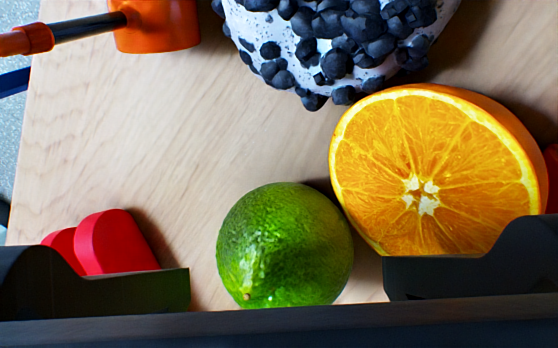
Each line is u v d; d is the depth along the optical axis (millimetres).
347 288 211
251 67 152
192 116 197
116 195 235
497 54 146
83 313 74
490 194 125
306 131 181
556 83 144
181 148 207
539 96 147
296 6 131
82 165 234
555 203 133
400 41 128
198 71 186
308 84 142
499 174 121
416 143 135
